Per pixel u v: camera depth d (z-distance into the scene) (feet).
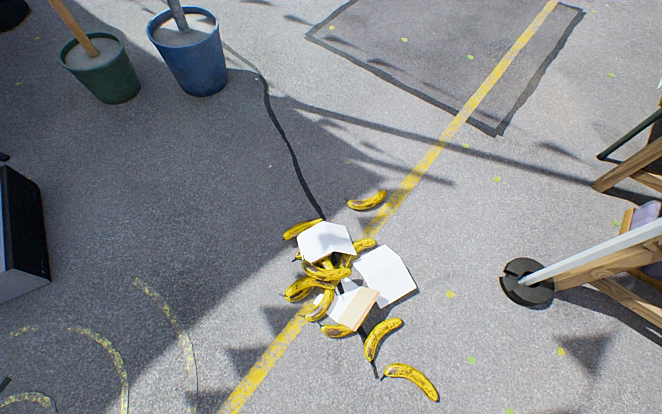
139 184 4.136
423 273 3.637
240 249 3.733
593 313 3.459
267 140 4.533
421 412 2.988
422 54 5.526
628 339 3.337
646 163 3.611
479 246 3.812
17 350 3.172
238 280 3.556
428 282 3.588
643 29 6.015
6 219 3.263
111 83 4.467
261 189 4.136
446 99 5.003
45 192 4.050
